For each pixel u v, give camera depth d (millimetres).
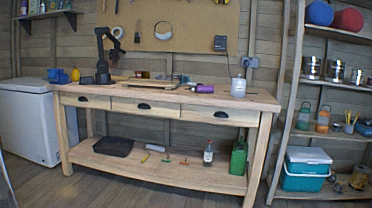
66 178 1790
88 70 2221
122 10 1922
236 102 1291
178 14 1824
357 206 1414
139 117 2210
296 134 1424
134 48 1983
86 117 2177
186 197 1704
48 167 1915
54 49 2241
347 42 1593
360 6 1475
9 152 2052
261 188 1831
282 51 1673
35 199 1427
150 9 1865
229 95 1439
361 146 1755
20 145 1901
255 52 1819
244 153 1569
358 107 1690
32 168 1844
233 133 2031
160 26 1883
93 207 1476
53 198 1490
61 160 1799
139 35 1899
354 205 1437
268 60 1809
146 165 1726
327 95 1747
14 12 2215
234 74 1905
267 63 1817
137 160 1795
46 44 2279
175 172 1650
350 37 1303
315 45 1678
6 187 1129
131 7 1897
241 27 1796
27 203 1358
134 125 2244
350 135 1391
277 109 1244
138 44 1966
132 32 1951
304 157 1540
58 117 1686
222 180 1560
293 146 1748
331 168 1881
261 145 1362
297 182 1574
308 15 1289
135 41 1916
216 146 2099
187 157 1903
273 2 1680
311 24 1309
